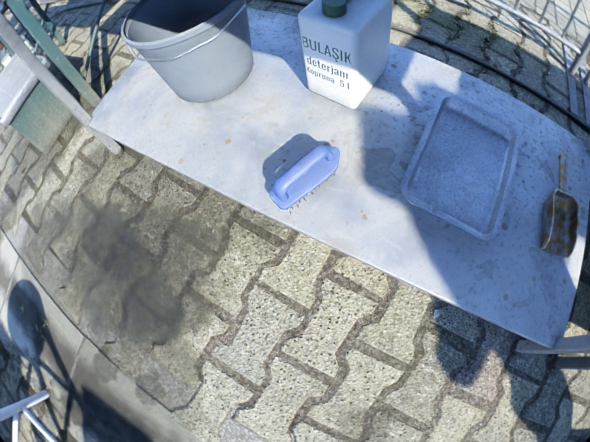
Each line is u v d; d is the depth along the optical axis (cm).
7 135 121.5
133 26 62.5
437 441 62.4
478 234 56.8
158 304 83.0
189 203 91.9
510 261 56.8
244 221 87.9
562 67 95.4
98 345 81.1
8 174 110.8
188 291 83.6
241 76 75.8
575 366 51.1
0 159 116.3
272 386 73.0
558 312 51.1
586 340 37.8
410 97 72.0
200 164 72.2
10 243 98.2
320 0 53.7
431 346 71.7
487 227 59.2
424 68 74.7
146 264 87.1
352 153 68.7
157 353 78.5
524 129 66.0
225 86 74.4
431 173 64.9
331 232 63.6
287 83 77.0
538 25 86.0
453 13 108.7
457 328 72.1
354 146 69.2
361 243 62.2
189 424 71.0
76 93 118.8
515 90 93.1
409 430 64.8
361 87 66.6
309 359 74.5
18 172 109.5
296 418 69.9
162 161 73.9
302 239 84.6
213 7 73.8
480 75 96.3
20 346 82.3
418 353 71.7
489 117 65.0
